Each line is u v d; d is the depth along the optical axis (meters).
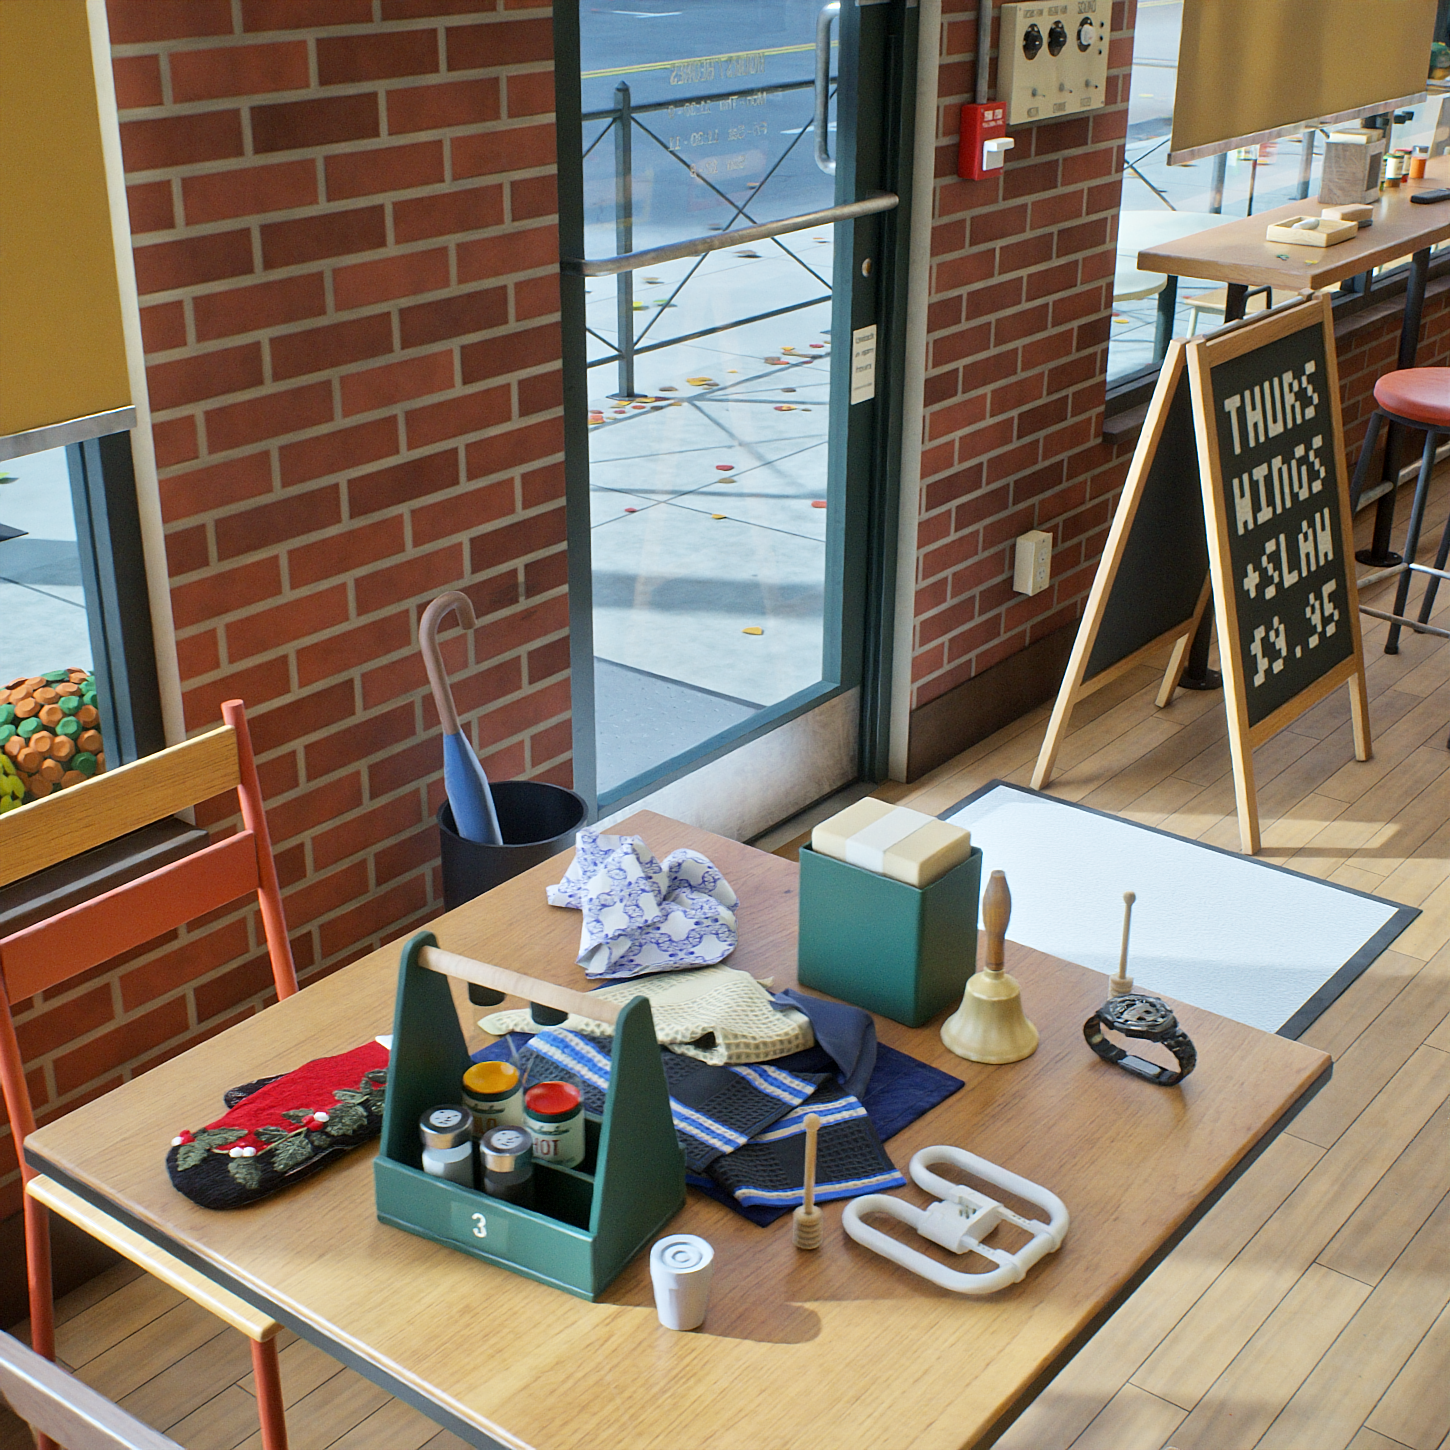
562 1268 1.426
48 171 2.087
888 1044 1.729
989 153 3.526
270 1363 1.869
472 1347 1.382
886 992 1.756
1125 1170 1.567
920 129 3.479
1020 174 3.717
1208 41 4.031
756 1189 1.519
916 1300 1.428
